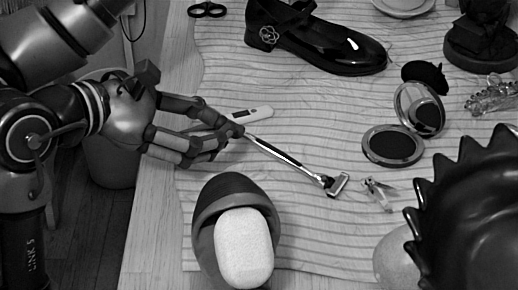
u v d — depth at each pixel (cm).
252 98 109.9
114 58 227.0
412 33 122.1
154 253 88.4
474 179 64.3
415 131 103.1
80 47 88.2
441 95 110.0
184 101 92.9
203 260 80.8
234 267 74.8
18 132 78.3
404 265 78.7
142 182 97.2
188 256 87.7
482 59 112.4
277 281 85.2
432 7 127.9
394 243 79.9
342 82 112.5
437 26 123.6
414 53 117.9
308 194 95.2
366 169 98.5
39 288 87.8
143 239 90.0
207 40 121.0
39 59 85.8
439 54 117.7
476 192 64.9
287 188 96.1
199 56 118.0
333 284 84.8
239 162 99.7
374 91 110.8
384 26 123.7
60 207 215.8
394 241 80.0
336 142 102.5
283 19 119.9
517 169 65.7
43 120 80.1
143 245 89.3
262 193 78.6
